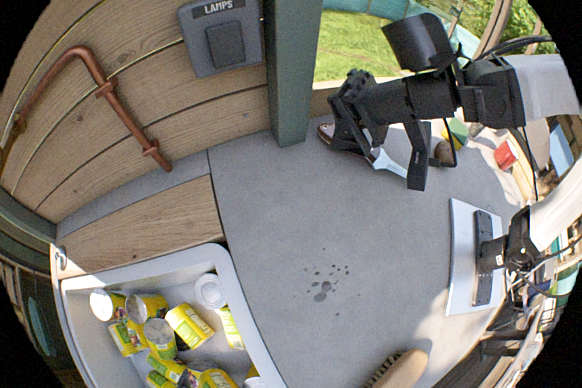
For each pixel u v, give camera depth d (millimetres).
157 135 242
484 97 86
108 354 176
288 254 244
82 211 250
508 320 568
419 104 156
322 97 315
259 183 290
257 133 336
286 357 178
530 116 51
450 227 257
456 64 97
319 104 329
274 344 187
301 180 294
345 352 179
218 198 278
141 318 259
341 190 288
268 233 256
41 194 138
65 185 183
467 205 266
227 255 250
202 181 290
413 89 154
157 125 227
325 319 204
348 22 4169
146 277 223
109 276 210
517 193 292
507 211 266
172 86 190
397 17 5555
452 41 3932
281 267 236
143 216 258
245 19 129
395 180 298
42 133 86
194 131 272
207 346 324
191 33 120
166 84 183
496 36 224
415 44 113
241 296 225
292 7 122
